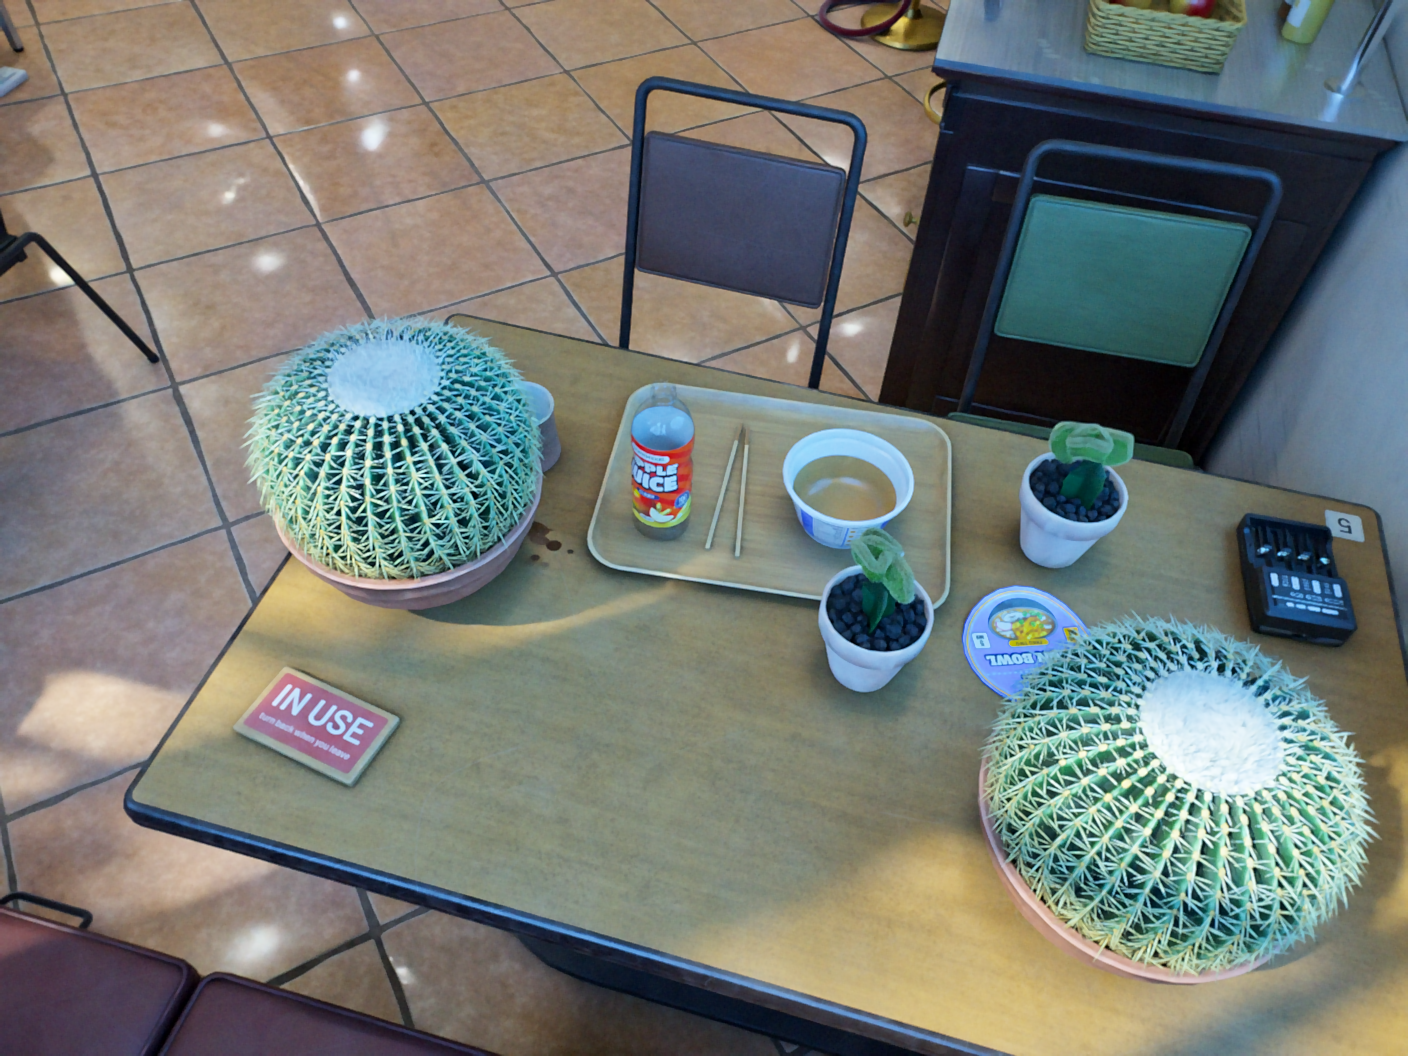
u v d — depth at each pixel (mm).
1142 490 1286
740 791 1011
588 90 3233
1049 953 929
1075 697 807
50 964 1151
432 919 1633
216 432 2260
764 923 933
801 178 1571
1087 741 784
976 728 1067
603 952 921
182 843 1692
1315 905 739
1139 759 759
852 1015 890
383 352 976
